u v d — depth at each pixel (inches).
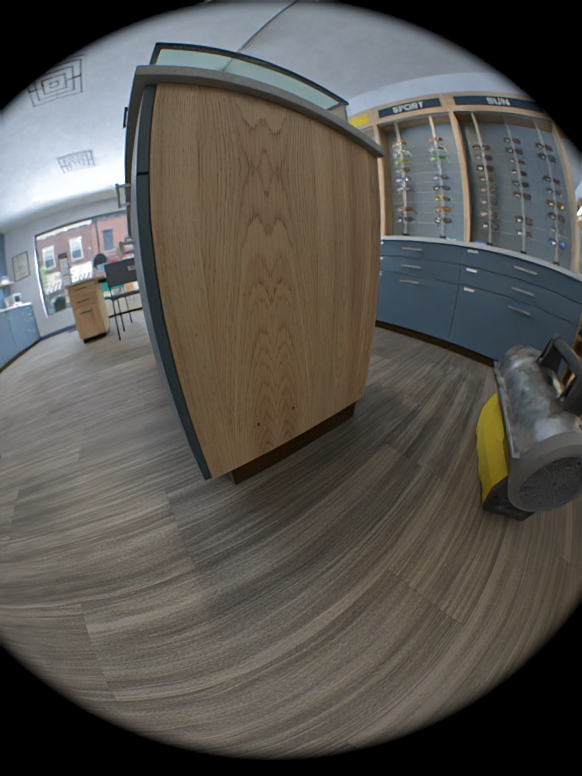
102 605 7.52
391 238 50.65
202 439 15.45
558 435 6.13
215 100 5.62
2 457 17.67
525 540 7.65
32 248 84.27
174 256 9.71
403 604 8.50
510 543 8.51
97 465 21.35
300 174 11.14
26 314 92.24
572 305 14.58
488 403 19.93
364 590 10.42
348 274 17.66
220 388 14.73
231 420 16.39
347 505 17.66
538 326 24.70
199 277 11.00
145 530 15.11
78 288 67.93
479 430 19.99
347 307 19.24
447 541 11.94
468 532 11.81
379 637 6.66
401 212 54.48
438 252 41.61
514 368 14.69
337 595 10.47
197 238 9.95
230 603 10.27
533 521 8.65
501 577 6.31
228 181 9.20
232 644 7.27
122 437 26.44
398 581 10.35
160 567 12.21
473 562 9.10
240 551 14.31
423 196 45.05
